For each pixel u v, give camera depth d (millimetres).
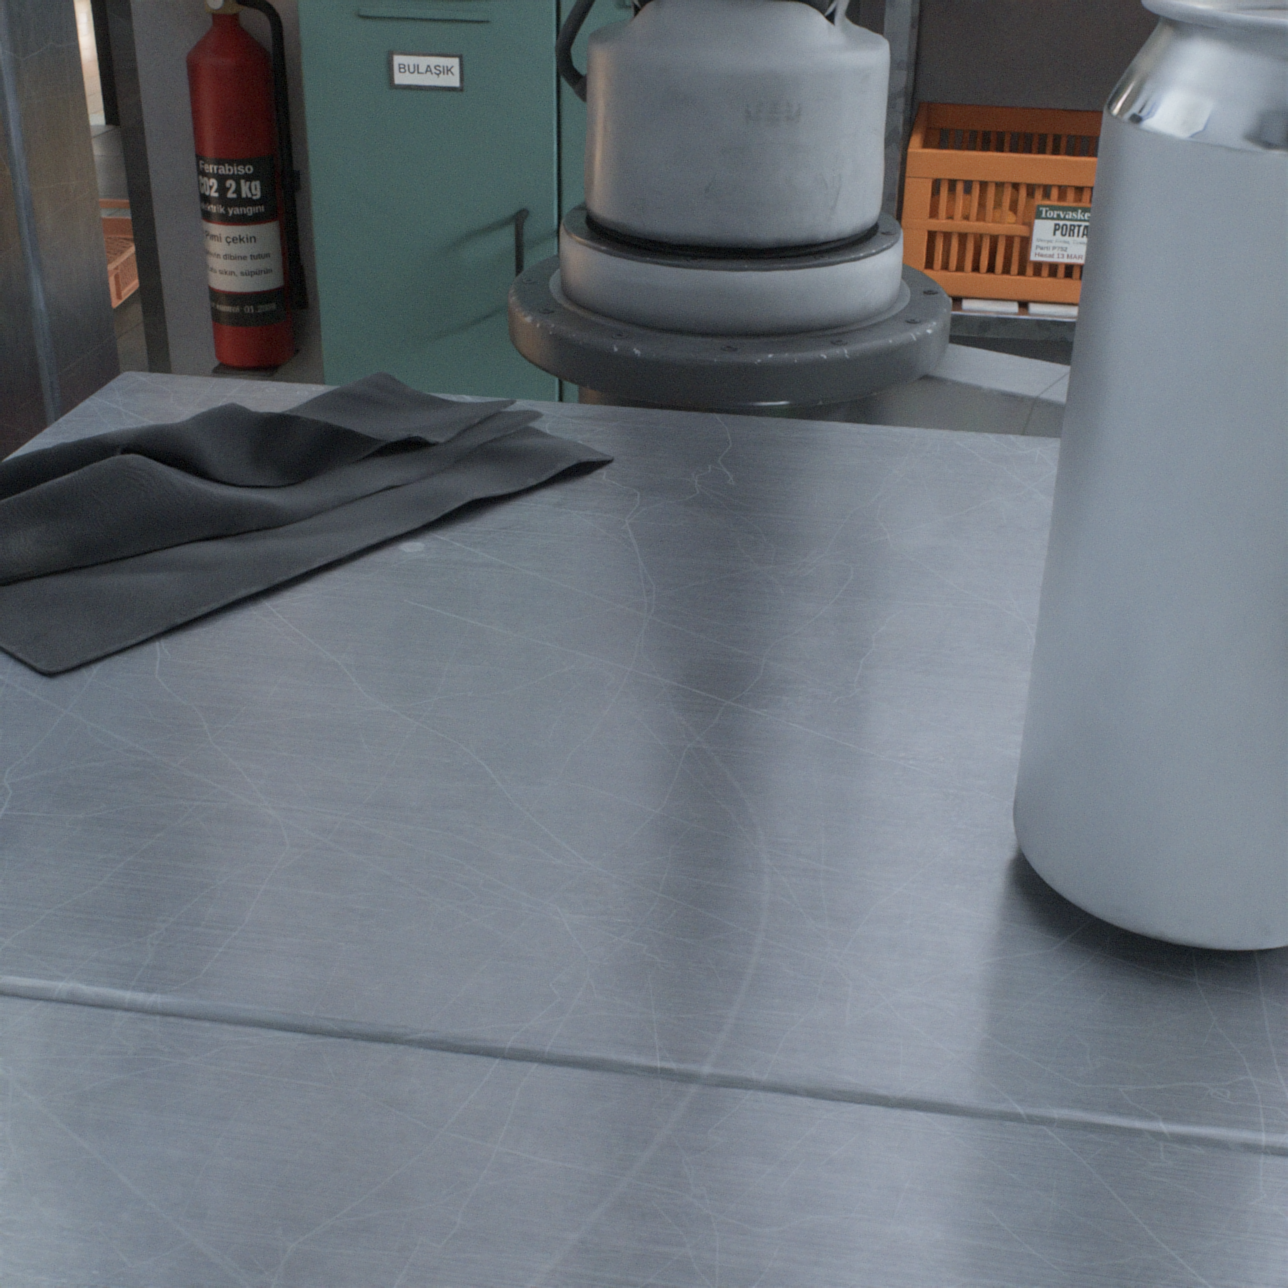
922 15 2292
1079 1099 282
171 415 556
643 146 615
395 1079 284
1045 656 314
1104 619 295
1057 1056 292
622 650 418
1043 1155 271
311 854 340
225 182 2419
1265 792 293
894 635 427
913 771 371
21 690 396
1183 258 264
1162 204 264
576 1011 300
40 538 441
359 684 401
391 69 1970
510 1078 285
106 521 446
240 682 401
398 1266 250
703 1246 254
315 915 323
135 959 311
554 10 1915
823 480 516
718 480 514
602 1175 266
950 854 344
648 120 610
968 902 330
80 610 429
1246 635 281
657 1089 283
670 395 616
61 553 440
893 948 317
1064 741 311
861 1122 277
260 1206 259
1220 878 301
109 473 454
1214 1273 251
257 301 2499
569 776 367
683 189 613
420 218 2043
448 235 2047
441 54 1954
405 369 2130
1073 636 303
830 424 558
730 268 614
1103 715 301
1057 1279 249
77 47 617
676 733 384
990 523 489
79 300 635
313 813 353
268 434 502
